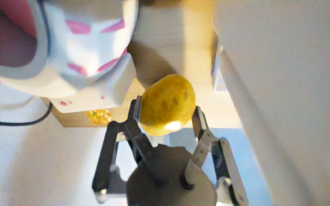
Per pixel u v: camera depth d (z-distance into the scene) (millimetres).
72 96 151
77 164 383
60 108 166
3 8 124
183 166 122
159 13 165
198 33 172
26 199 266
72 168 367
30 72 102
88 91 143
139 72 216
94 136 457
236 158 1751
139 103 164
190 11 160
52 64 100
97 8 84
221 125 256
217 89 198
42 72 106
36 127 284
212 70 197
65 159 347
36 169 283
